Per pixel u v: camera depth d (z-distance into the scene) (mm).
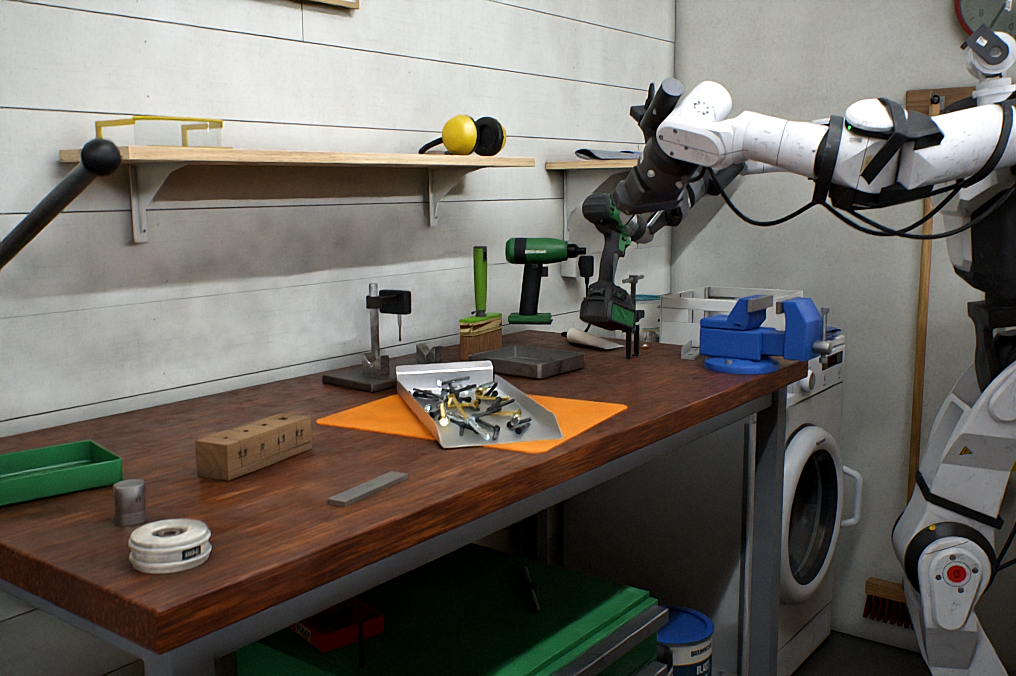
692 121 1407
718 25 2743
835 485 2509
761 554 1995
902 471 2591
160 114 1544
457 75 2094
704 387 1680
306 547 949
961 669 1678
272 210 1735
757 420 1963
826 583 2635
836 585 2742
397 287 2005
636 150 2713
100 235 1482
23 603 1437
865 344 2608
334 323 1876
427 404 1494
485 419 1449
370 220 1928
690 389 1664
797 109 2638
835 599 2749
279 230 1751
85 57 1439
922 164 1292
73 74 1427
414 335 2058
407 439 1352
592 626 1540
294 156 1517
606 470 1451
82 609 884
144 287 1548
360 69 1872
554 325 2469
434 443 1329
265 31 1689
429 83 2027
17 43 1360
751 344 1801
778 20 2639
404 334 2034
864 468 2652
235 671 1760
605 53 2545
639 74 2690
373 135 1914
